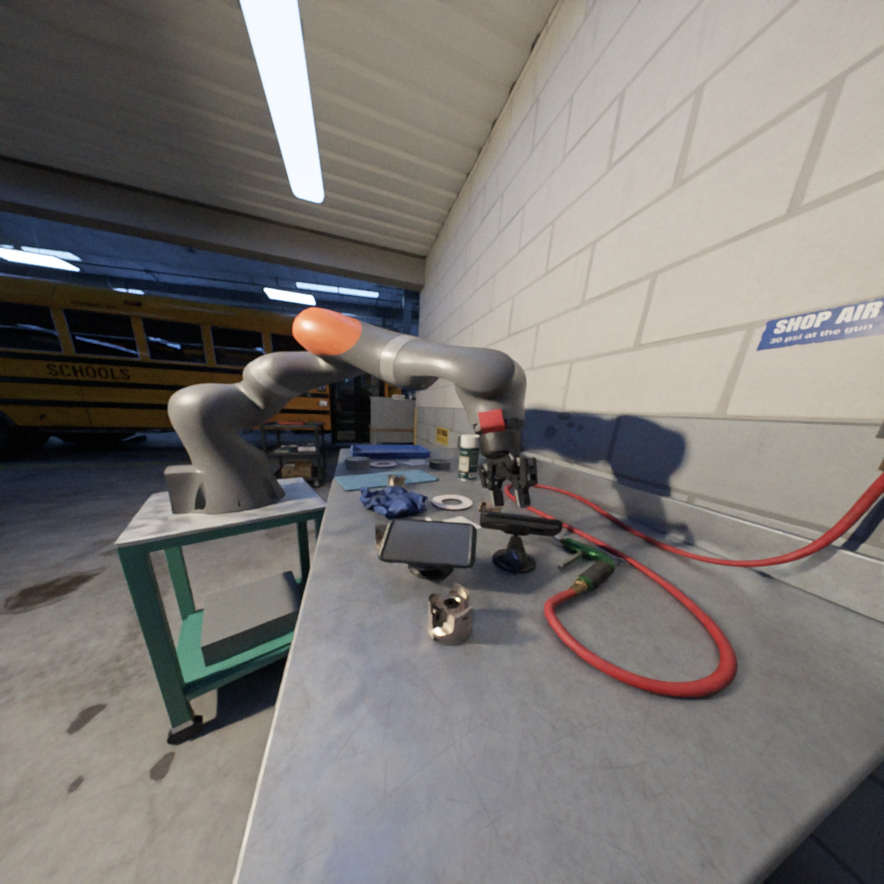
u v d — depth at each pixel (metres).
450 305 1.815
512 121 1.090
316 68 1.047
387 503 0.611
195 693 0.717
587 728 0.210
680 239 0.550
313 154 1.328
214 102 1.183
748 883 0.143
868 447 0.356
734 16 0.467
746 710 0.228
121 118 1.269
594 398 0.755
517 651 0.275
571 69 0.803
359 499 0.696
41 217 1.707
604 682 0.247
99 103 1.220
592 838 0.155
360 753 0.189
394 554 0.353
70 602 1.203
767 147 0.434
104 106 1.229
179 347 5.371
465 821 0.160
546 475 0.917
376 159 1.422
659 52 0.579
